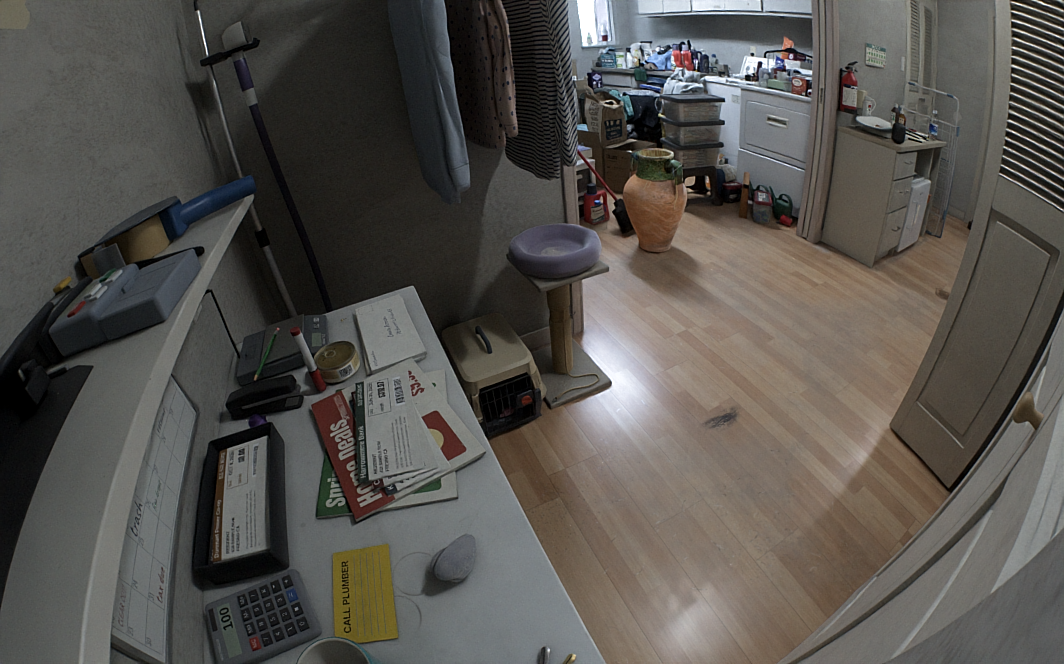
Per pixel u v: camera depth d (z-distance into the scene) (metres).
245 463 0.591
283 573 0.457
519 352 1.509
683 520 1.183
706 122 2.745
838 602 0.823
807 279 2.110
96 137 0.453
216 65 0.994
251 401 0.707
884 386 1.394
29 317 0.283
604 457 1.435
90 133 0.434
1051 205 0.450
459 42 1.107
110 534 0.141
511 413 1.646
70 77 0.365
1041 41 0.286
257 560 0.446
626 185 2.417
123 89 0.540
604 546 1.166
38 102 0.297
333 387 0.769
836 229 2.296
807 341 1.714
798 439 1.318
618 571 1.093
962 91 2.019
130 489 0.172
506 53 0.852
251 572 0.454
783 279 2.143
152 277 0.321
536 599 0.423
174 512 0.454
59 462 0.171
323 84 1.157
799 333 1.767
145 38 0.624
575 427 1.565
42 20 0.267
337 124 1.237
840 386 1.461
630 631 0.940
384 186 1.397
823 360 1.598
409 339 0.834
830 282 2.054
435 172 1.208
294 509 0.554
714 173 2.962
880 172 1.833
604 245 2.713
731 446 1.366
